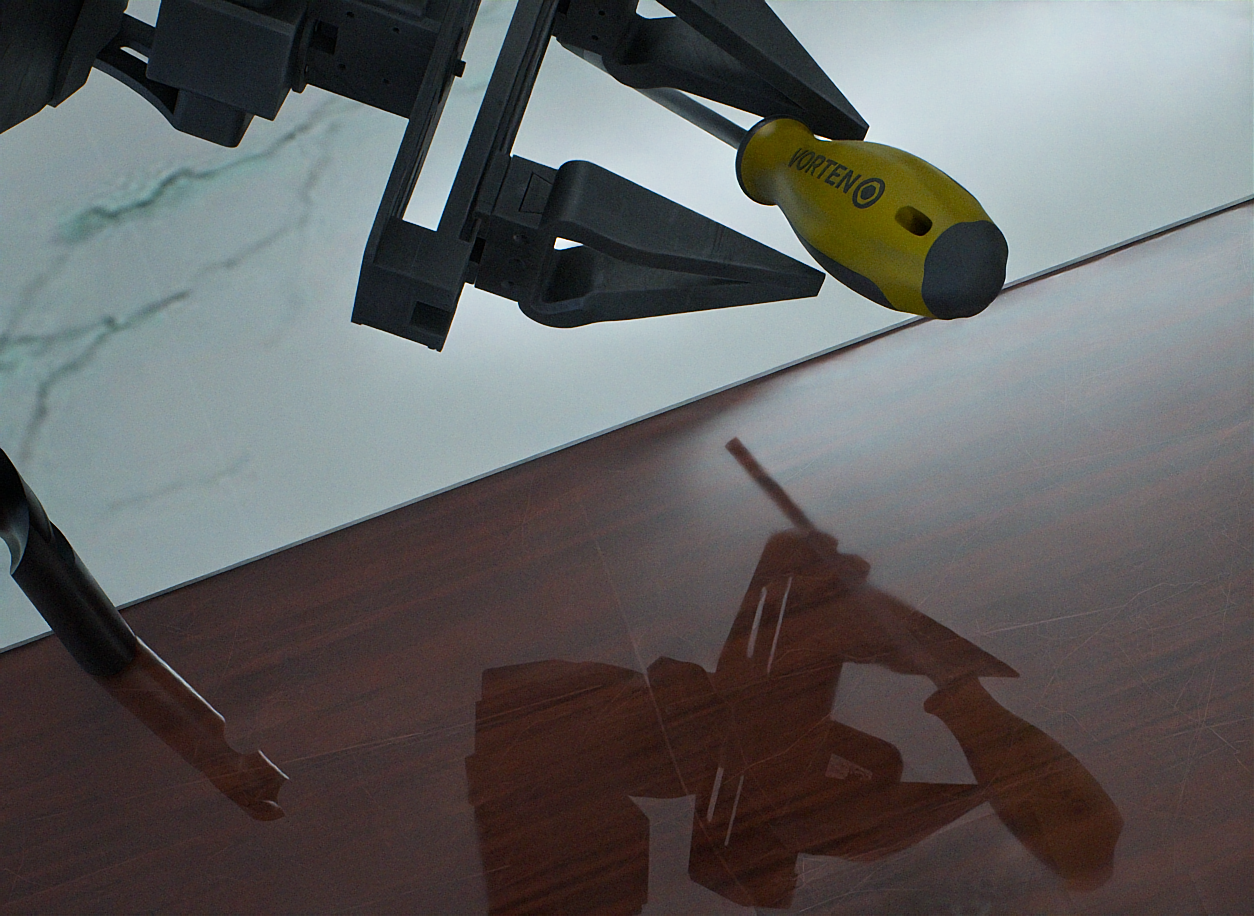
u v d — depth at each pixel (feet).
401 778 3.402
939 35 3.688
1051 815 3.337
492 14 3.740
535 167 2.768
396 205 2.758
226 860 3.380
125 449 3.560
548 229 2.744
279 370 3.583
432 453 3.532
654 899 3.332
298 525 3.510
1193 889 3.297
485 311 3.594
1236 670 3.383
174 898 3.368
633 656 3.436
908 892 3.317
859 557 3.461
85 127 3.720
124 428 3.569
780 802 3.363
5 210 3.685
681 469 3.515
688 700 3.413
